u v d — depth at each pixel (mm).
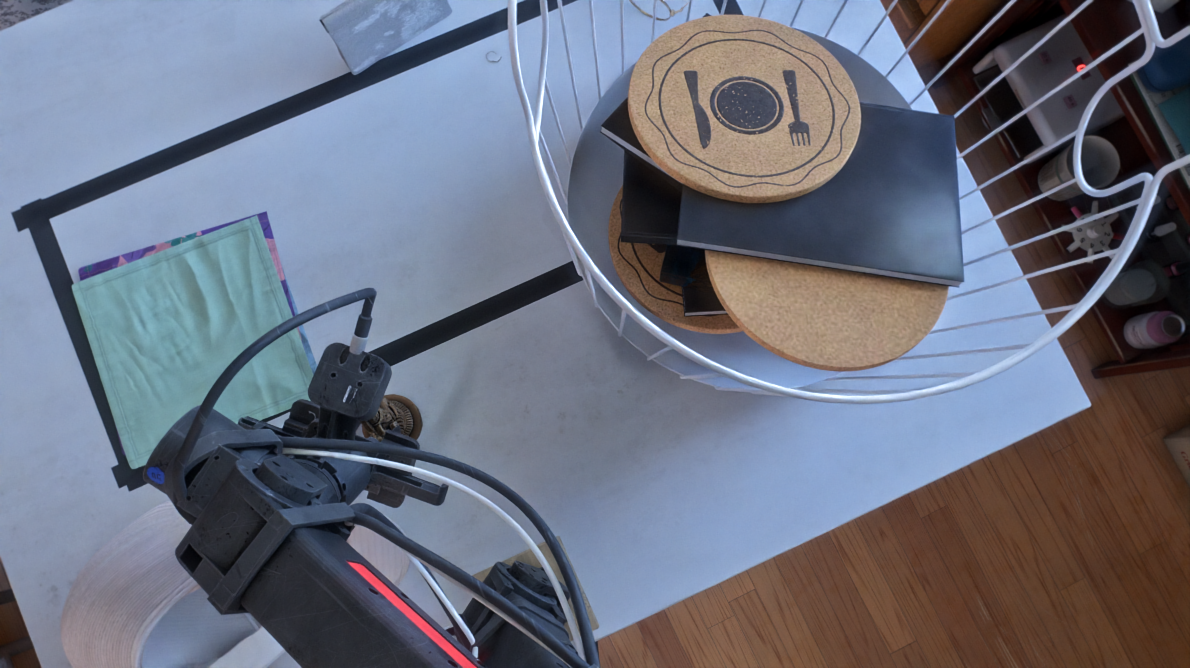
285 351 811
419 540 795
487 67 848
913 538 1569
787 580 1559
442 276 824
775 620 1551
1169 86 1190
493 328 818
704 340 814
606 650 1543
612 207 790
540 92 594
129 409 804
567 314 820
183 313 815
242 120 840
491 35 852
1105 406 1600
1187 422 1597
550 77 848
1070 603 1557
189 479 526
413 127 841
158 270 820
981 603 1557
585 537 796
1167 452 1590
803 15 857
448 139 840
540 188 834
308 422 663
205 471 519
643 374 814
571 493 801
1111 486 1582
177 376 808
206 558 456
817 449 807
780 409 811
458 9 855
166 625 760
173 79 845
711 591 1556
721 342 814
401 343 816
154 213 829
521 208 832
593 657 458
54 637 783
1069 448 1590
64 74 845
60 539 793
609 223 784
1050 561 1566
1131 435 1594
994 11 1455
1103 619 1554
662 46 732
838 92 719
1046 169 1507
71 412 807
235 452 527
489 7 856
